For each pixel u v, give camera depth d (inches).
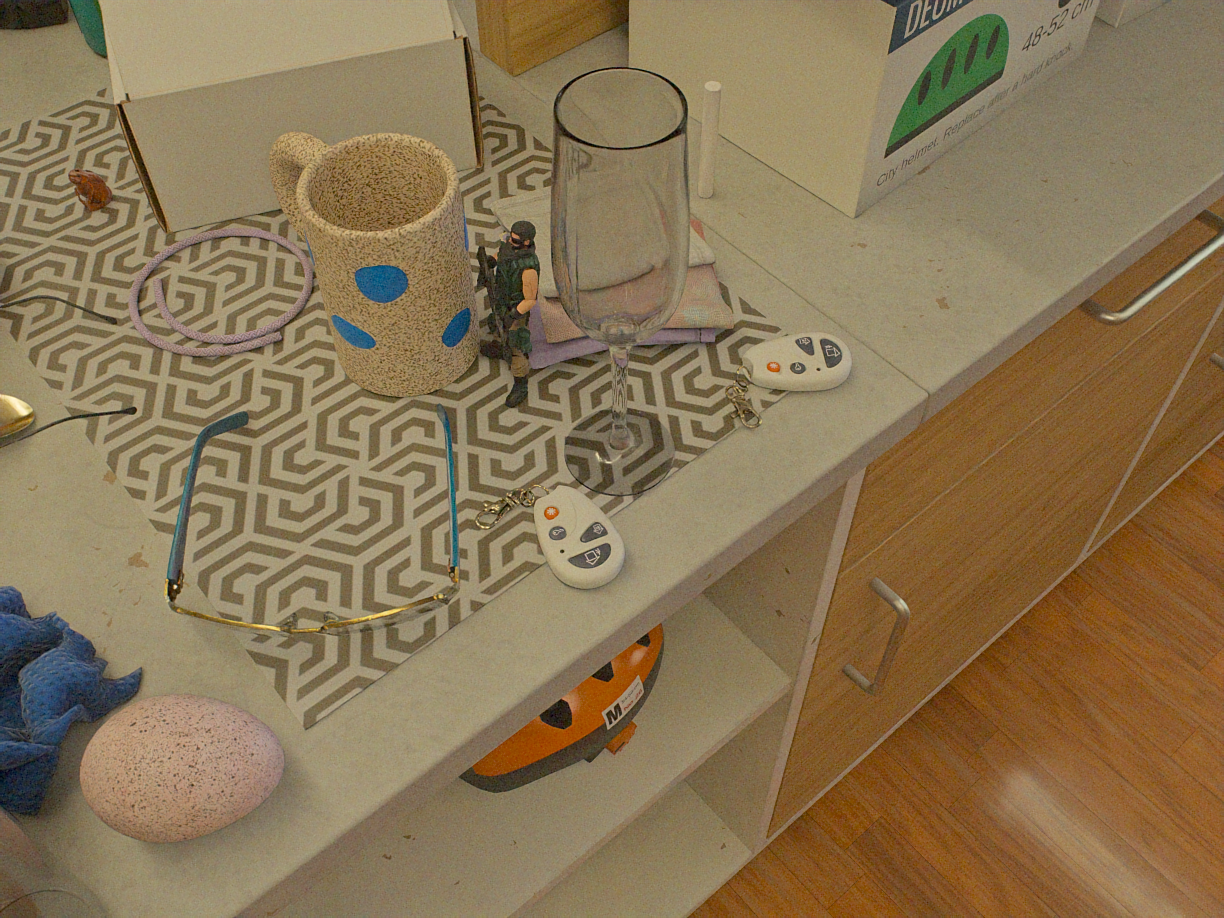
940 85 28.48
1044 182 30.34
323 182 23.94
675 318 26.04
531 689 21.81
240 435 25.28
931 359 26.68
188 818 18.77
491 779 35.21
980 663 60.72
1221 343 49.72
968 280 28.20
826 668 39.72
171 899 19.51
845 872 54.32
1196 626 62.01
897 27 25.45
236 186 28.67
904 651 45.90
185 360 26.57
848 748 50.19
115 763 18.58
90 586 23.11
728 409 25.70
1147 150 31.11
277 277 28.16
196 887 19.63
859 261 28.59
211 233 28.82
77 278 28.14
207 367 26.44
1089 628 61.94
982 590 48.48
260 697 21.69
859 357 26.72
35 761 19.55
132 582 23.17
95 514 24.14
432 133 29.34
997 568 47.79
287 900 20.36
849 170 28.59
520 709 21.91
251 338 26.84
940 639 48.94
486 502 24.04
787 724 40.87
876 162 28.49
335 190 24.40
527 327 24.69
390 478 24.59
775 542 34.48
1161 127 31.68
